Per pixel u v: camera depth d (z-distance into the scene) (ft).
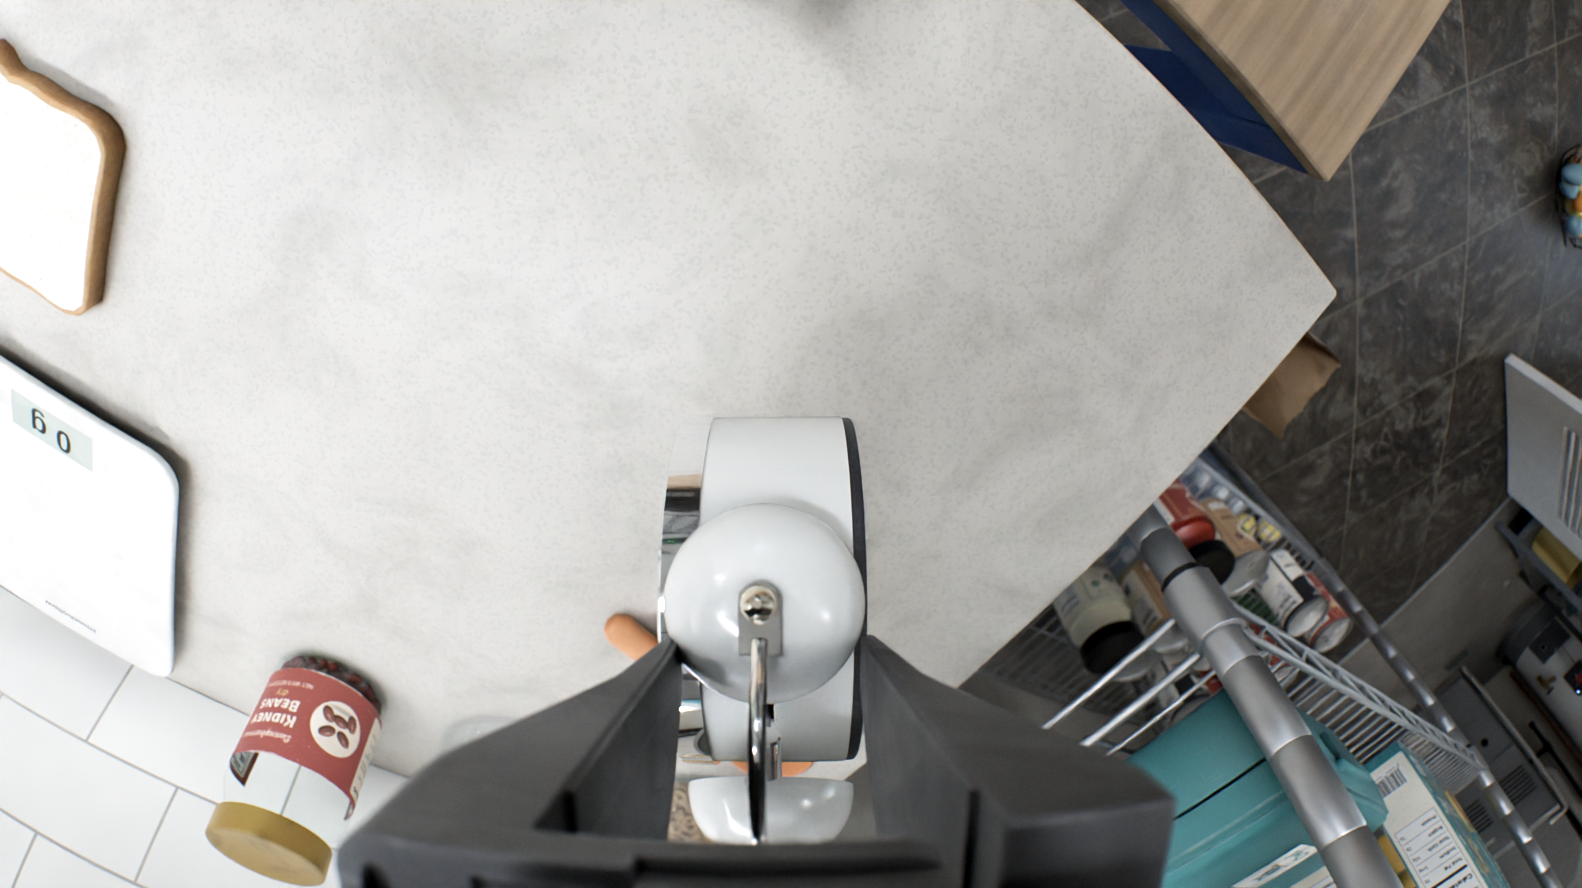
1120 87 0.753
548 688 1.296
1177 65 1.246
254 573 1.086
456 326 0.868
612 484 1.031
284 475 0.973
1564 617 6.060
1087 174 0.816
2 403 0.771
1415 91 3.373
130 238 0.729
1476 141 3.551
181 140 0.674
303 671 1.146
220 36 0.615
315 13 0.625
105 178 0.647
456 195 0.773
